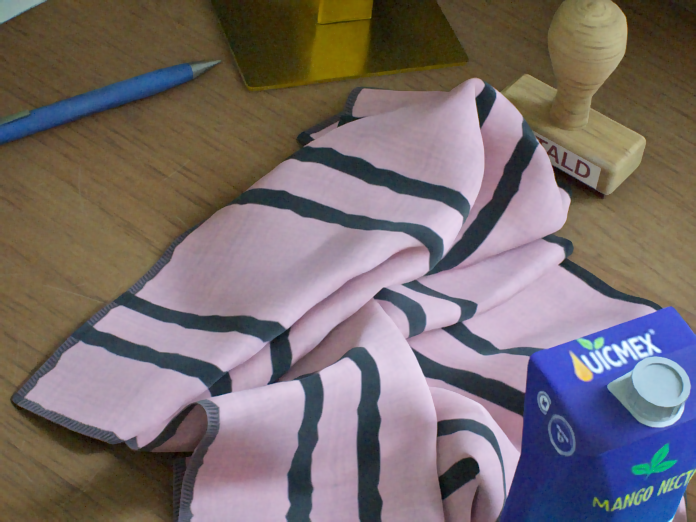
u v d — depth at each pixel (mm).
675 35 853
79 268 707
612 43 727
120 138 761
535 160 725
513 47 832
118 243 719
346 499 630
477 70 818
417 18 835
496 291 707
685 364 479
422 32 828
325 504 630
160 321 684
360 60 809
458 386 675
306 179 714
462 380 676
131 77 790
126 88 770
